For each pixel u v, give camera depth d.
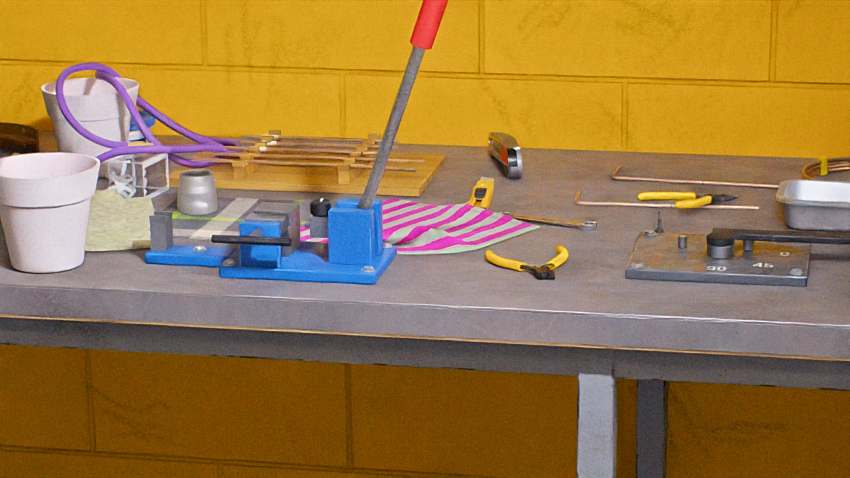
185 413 3.291
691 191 2.833
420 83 3.085
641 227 2.665
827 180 2.882
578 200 2.794
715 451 3.145
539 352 2.397
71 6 3.155
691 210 2.741
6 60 3.197
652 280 2.449
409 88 2.430
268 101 3.136
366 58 3.091
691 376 2.370
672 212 2.732
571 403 3.168
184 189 2.732
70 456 3.347
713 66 2.999
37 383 3.325
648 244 2.548
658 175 2.917
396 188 2.822
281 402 3.255
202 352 2.474
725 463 3.146
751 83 2.995
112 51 3.161
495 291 2.414
